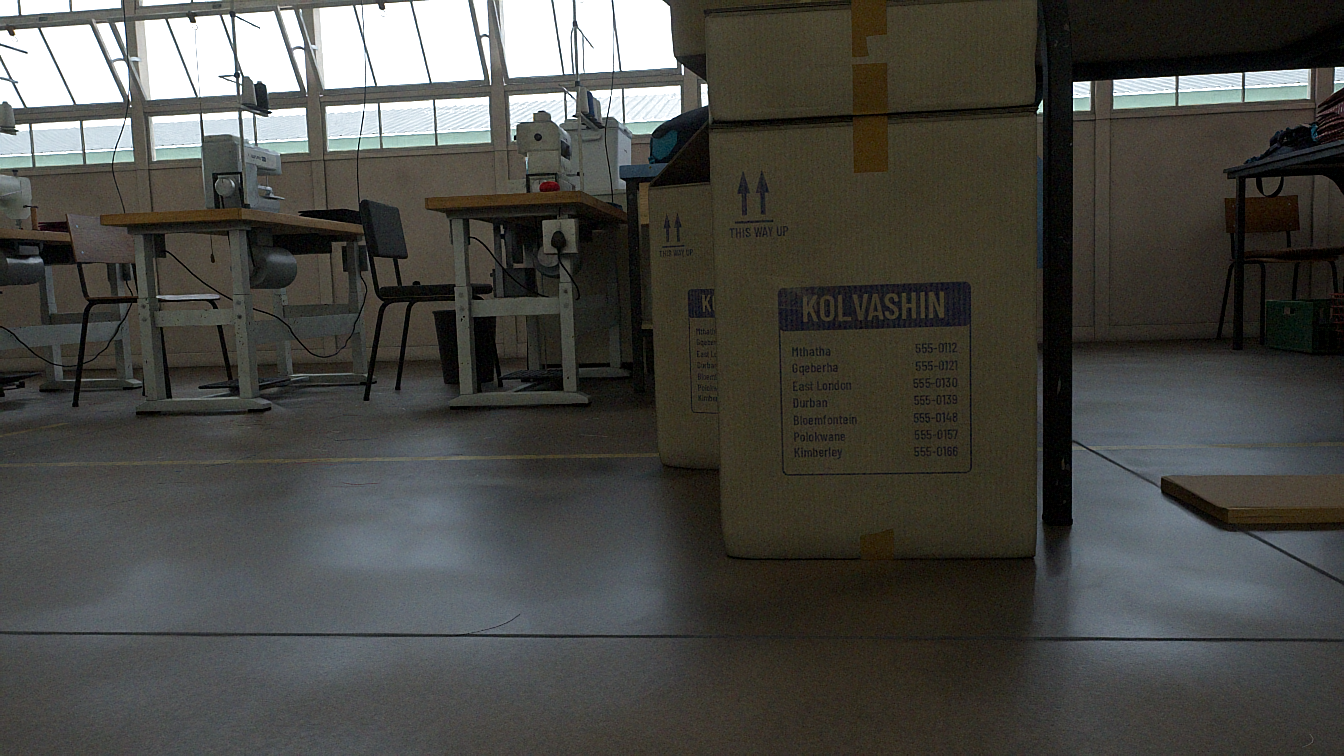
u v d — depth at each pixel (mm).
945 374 1380
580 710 944
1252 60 2331
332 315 4266
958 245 1360
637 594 1296
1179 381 3521
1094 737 853
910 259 1370
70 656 1140
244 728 931
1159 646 1053
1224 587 1240
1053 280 1533
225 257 6216
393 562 1494
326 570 1463
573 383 3400
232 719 952
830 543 1421
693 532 1611
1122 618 1142
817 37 1349
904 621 1158
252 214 3514
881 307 1381
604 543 1561
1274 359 4217
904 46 1339
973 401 1380
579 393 3417
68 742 914
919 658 1044
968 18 1328
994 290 1361
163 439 2949
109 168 6235
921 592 1262
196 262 6241
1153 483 1856
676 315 2154
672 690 984
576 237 3324
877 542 1413
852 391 1397
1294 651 1027
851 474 1408
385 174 6048
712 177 1390
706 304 2116
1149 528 1535
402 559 1509
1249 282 5550
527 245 4370
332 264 6142
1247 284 5553
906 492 1401
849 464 1407
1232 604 1176
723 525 1437
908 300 1375
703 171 2281
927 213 1361
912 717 904
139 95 6126
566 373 3399
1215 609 1161
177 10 6085
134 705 994
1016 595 1237
